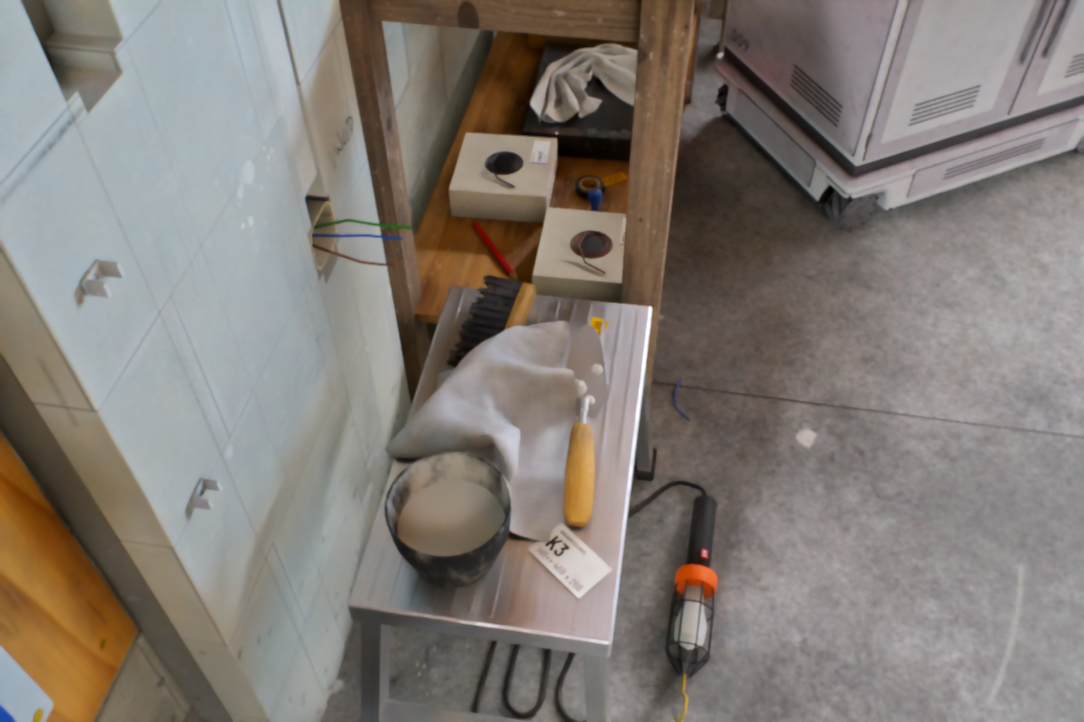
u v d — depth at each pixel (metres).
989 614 1.504
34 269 0.657
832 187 2.058
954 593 1.527
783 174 2.235
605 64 1.964
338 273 1.236
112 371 0.762
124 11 0.722
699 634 1.434
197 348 0.893
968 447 1.714
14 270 0.641
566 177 1.854
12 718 0.511
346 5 1.205
